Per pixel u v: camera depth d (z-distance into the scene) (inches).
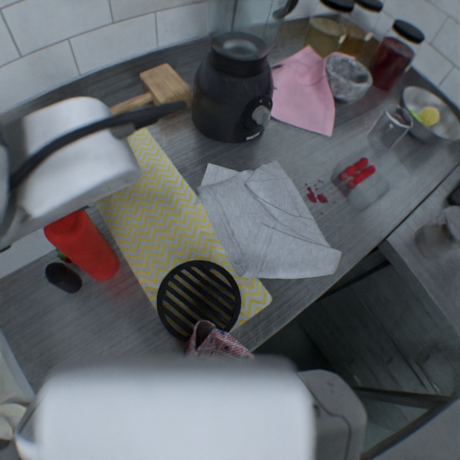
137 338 15.85
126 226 18.45
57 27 16.82
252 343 16.55
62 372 2.27
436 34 24.62
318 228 19.70
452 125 25.80
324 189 21.85
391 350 27.63
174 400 2.11
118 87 23.69
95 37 19.44
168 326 15.56
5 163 3.79
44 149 3.86
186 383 2.22
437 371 22.49
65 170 5.15
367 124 26.04
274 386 2.29
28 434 4.16
